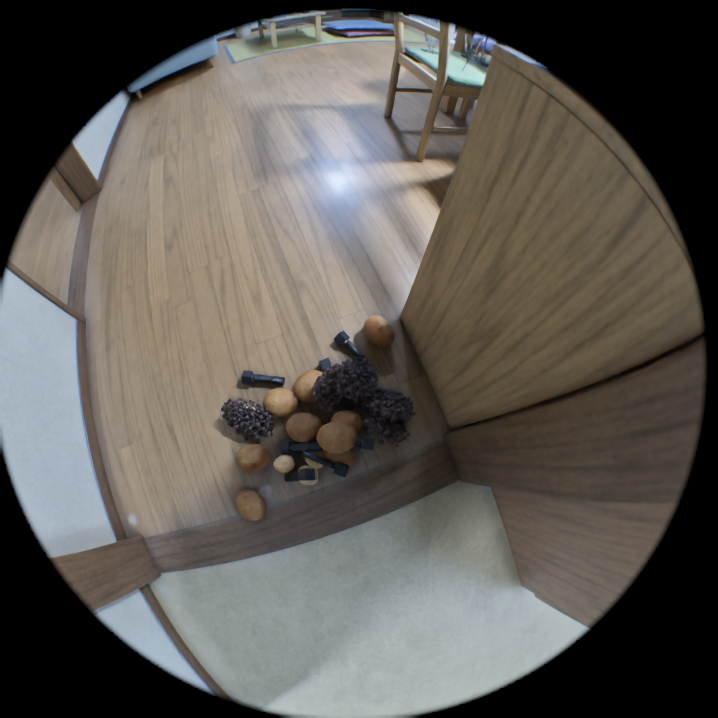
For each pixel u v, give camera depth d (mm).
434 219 988
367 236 961
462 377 638
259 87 1279
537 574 581
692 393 127
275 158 1066
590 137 152
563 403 316
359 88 1257
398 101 1219
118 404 810
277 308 893
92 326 875
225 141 1113
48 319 649
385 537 741
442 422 819
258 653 621
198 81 1388
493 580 698
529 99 185
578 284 262
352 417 743
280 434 805
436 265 564
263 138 1109
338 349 865
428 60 701
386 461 793
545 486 392
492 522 748
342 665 619
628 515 276
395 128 1136
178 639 593
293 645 638
